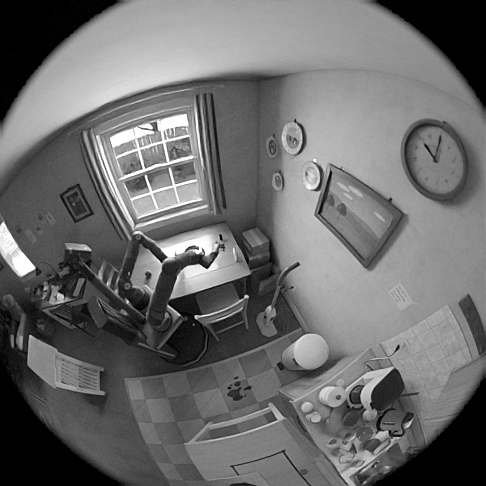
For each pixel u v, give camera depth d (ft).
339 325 3.502
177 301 6.428
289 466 0.950
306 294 4.850
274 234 5.961
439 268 1.108
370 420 1.125
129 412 2.700
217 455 1.256
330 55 0.953
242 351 5.061
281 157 4.019
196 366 4.592
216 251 3.851
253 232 6.412
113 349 4.482
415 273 1.512
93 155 2.695
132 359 4.388
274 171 4.606
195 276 4.532
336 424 1.400
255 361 4.791
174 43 0.708
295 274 5.240
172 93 2.864
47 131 0.982
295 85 2.379
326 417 1.571
